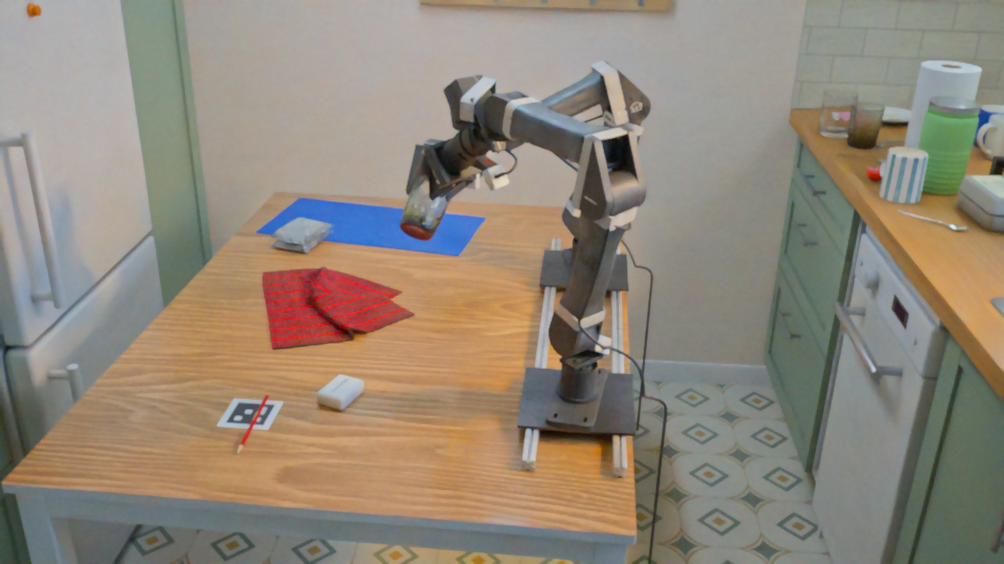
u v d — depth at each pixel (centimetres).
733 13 259.9
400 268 212.3
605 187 136.2
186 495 138.5
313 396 163.5
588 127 141.0
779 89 267.7
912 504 175.6
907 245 179.0
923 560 171.4
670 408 293.9
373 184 287.5
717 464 268.0
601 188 136.3
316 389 165.6
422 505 137.5
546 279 202.3
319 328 185.3
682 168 279.1
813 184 255.7
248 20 269.4
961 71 209.7
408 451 149.5
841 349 231.6
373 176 286.5
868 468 195.1
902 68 262.5
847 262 223.1
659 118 273.4
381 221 237.0
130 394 162.9
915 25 257.5
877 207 197.4
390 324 187.7
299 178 288.3
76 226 196.2
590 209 139.2
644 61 266.9
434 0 261.7
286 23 269.0
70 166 192.7
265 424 155.5
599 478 144.2
